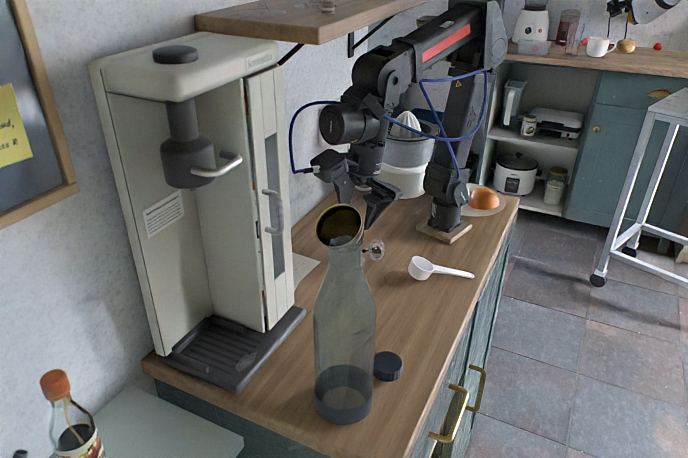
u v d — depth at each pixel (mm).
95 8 598
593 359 2049
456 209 1079
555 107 2961
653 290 2426
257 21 694
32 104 548
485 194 1191
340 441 678
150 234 685
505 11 2872
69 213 630
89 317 696
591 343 2125
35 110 552
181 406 816
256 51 630
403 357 806
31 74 540
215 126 671
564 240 2790
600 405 1859
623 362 2037
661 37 2616
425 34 844
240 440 709
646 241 2786
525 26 2640
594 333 2175
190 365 761
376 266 1013
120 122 601
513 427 1776
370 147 853
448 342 835
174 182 623
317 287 956
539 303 2339
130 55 595
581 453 1694
